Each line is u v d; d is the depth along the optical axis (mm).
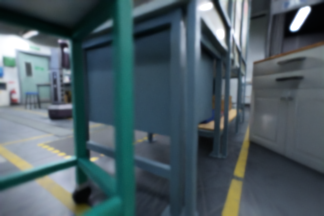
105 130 1865
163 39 583
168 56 577
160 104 613
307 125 975
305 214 603
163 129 614
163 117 609
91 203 640
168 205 619
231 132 1805
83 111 613
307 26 4312
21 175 493
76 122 596
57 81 2661
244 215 583
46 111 3821
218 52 978
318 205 654
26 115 3147
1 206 645
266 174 874
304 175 878
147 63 635
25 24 478
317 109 923
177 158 540
